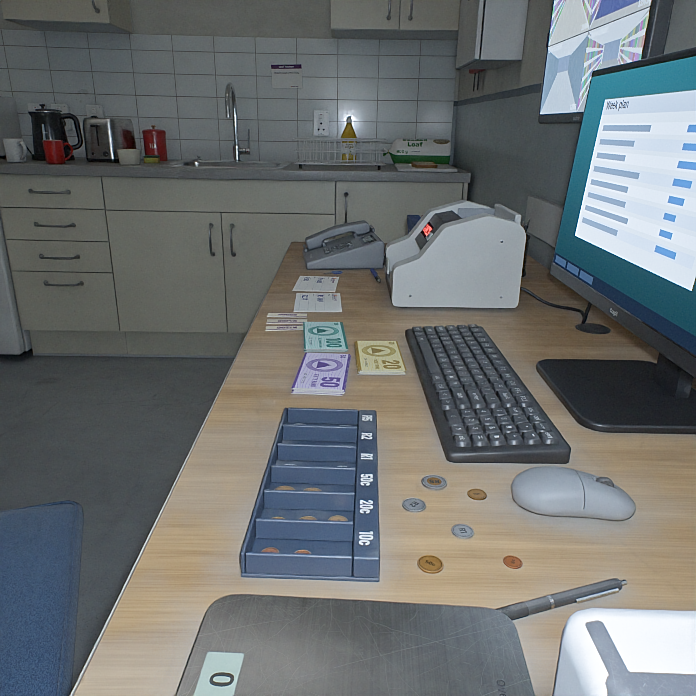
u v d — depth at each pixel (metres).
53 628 0.818
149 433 2.294
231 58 3.037
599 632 0.140
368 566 0.493
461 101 2.998
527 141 1.893
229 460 0.675
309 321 1.156
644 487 0.638
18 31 3.005
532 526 0.572
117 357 3.027
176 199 2.719
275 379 0.890
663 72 0.741
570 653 0.142
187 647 0.436
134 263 2.817
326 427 0.702
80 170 2.642
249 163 3.088
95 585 1.546
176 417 2.420
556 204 1.590
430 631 0.429
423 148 3.046
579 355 1.003
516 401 0.783
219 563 0.518
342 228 1.671
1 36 3.013
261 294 2.864
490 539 0.553
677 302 0.667
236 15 2.980
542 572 0.514
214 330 2.925
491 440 0.682
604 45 1.113
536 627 0.458
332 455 0.663
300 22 2.988
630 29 1.014
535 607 0.466
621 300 0.793
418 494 0.618
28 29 3.007
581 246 0.936
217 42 3.013
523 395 0.788
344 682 0.389
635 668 0.131
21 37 3.014
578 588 0.483
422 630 0.429
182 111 3.119
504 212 1.296
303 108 3.111
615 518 0.567
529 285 1.443
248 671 0.396
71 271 2.831
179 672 0.417
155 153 3.049
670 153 0.708
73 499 1.892
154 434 2.287
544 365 0.925
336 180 2.650
